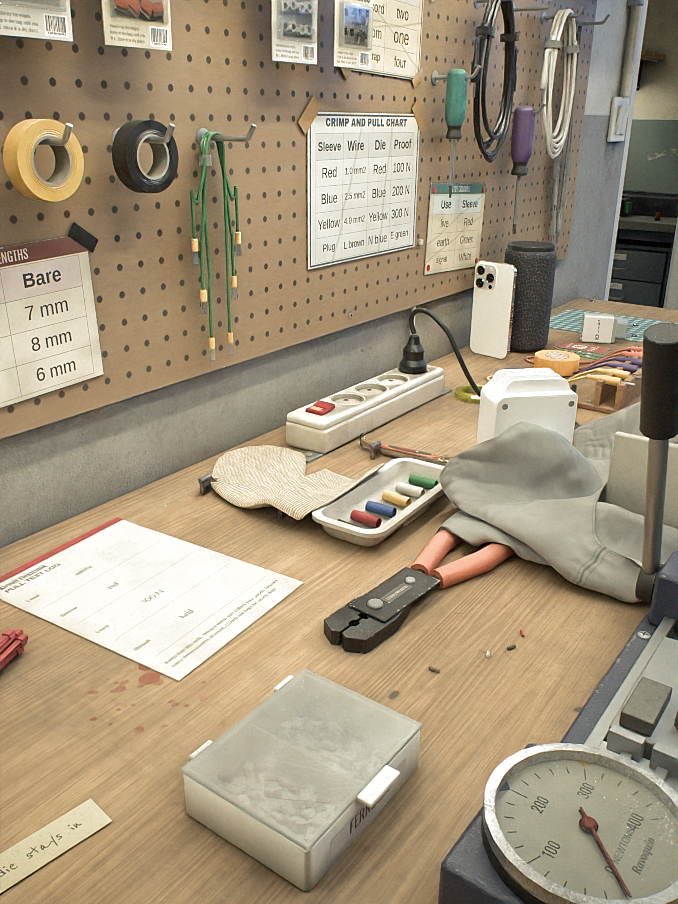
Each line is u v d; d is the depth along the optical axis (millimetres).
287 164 885
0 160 620
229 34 776
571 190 1554
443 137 1134
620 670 531
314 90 893
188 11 731
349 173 974
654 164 3544
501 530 696
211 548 712
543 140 1401
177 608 622
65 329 699
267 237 885
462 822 437
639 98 3502
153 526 749
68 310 697
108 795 452
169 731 499
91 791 454
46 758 477
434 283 1206
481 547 719
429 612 623
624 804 349
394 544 722
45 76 634
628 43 1634
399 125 1036
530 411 763
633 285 3147
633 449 670
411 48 1020
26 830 429
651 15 3383
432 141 1113
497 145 1183
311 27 810
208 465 882
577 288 1738
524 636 595
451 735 499
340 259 999
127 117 704
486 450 747
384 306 1109
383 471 817
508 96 1173
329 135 928
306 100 886
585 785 358
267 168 861
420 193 1118
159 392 825
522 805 347
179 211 776
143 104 715
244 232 854
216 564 684
